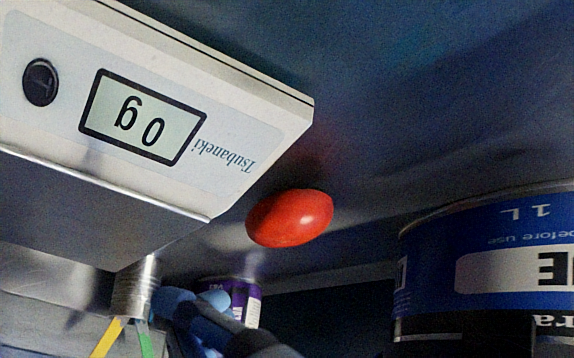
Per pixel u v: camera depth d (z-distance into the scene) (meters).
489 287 0.192
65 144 0.180
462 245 0.207
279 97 0.154
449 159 0.184
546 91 0.139
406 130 0.171
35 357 0.524
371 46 0.136
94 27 0.135
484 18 0.119
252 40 0.144
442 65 0.138
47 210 0.249
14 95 0.160
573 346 0.165
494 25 0.121
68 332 0.543
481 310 0.193
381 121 0.169
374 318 0.429
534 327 0.173
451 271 0.209
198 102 0.155
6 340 0.511
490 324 0.185
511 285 0.185
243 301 0.383
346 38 0.135
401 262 0.248
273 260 0.369
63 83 0.154
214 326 0.114
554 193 0.181
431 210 0.229
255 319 0.438
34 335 0.525
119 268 0.359
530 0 0.112
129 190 0.201
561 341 0.169
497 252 0.192
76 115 0.166
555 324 0.171
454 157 0.182
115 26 0.135
